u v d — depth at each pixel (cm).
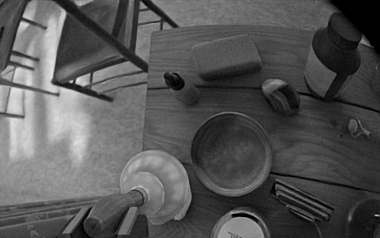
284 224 32.5
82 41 80.7
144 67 85.0
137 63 80.7
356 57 14.0
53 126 153.9
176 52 35.4
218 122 33.9
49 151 158.1
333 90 21.8
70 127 147.0
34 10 155.2
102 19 75.2
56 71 88.1
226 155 34.5
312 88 25.4
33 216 50.5
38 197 169.1
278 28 26.9
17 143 175.1
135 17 73.4
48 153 158.8
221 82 33.3
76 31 81.3
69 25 82.0
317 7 69.0
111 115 132.4
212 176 35.9
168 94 37.3
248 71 29.6
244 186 34.0
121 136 131.4
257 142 32.1
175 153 38.4
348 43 12.3
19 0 62.0
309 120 28.4
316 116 27.8
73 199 89.0
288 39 26.8
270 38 28.1
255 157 32.6
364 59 21.0
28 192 174.2
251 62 27.8
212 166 35.7
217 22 96.9
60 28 142.3
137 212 16.5
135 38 76.6
